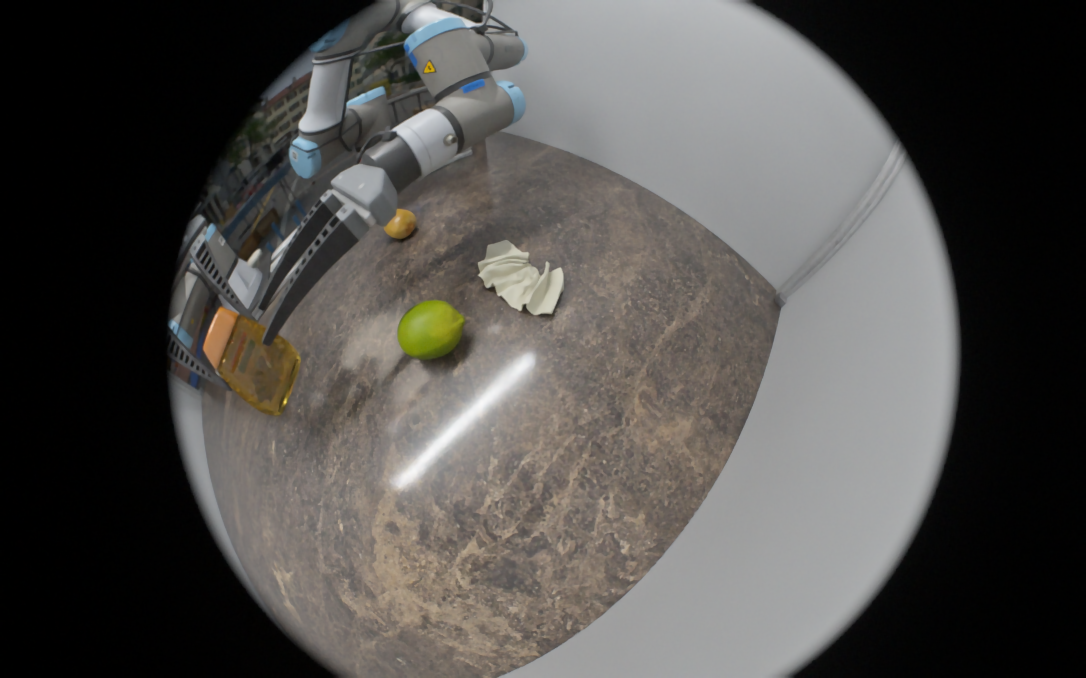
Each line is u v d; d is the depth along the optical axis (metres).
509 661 0.108
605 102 0.306
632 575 0.169
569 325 0.269
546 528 0.187
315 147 0.140
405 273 0.280
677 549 0.170
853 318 0.127
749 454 0.193
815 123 0.095
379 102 0.192
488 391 0.233
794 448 0.136
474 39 0.083
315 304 0.249
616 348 0.264
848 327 0.132
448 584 0.149
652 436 0.229
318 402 0.199
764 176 0.232
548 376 0.245
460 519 0.181
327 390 0.207
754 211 0.289
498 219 0.332
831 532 0.051
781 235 0.276
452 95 0.125
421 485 0.188
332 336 0.234
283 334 0.222
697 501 0.204
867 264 0.113
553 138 0.448
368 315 0.251
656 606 0.118
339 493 0.164
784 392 0.201
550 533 0.185
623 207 0.373
